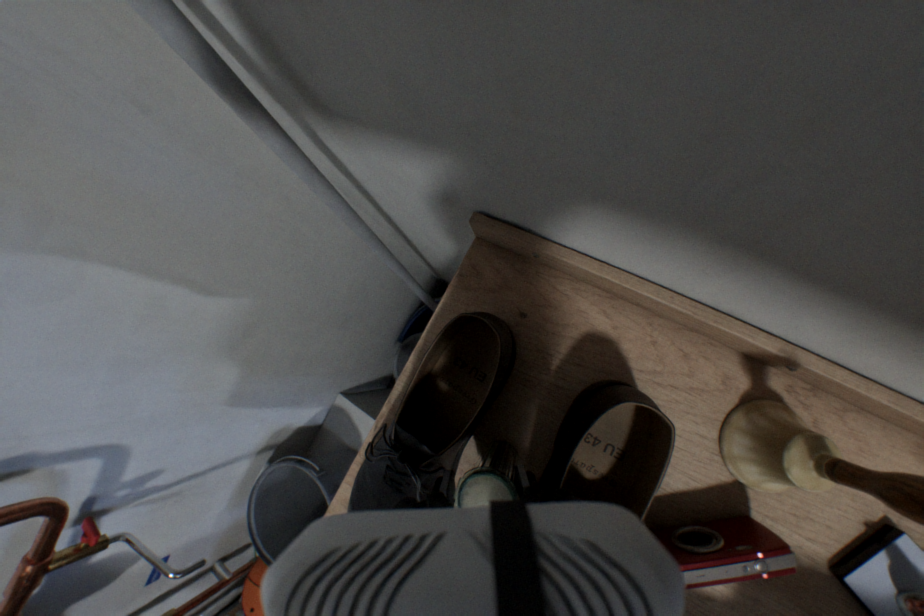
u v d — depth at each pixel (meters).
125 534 0.387
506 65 0.131
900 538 0.183
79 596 0.409
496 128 0.177
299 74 0.226
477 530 0.060
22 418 0.283
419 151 0.255
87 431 0.348
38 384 0.287
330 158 0.401
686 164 0.130
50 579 0.362
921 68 0.060
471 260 0.342
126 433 0.396
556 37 0.108
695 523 0.233
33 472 0.307
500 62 0.131
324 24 0.159
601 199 0.190
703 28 0.080
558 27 0.104
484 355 0.288
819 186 0.102
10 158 0.213
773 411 0.227
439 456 0.222
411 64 0.160
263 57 0.226
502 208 0.280
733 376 0.252
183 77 0.295
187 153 0.332
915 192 0.083
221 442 0.570
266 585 0.054
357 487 0.280
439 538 0.060
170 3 0.159
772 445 0.203
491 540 0.056
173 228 0.354
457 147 0.219
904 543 0.182
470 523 0.062
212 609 0.772
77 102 0.234
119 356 0.354
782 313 0.192
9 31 0.187
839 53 0.067
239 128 0.370
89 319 0.311
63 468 0.335
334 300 0.697
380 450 0.261
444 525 0.063
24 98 0.206
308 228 0.542
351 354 0.868
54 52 0.209
